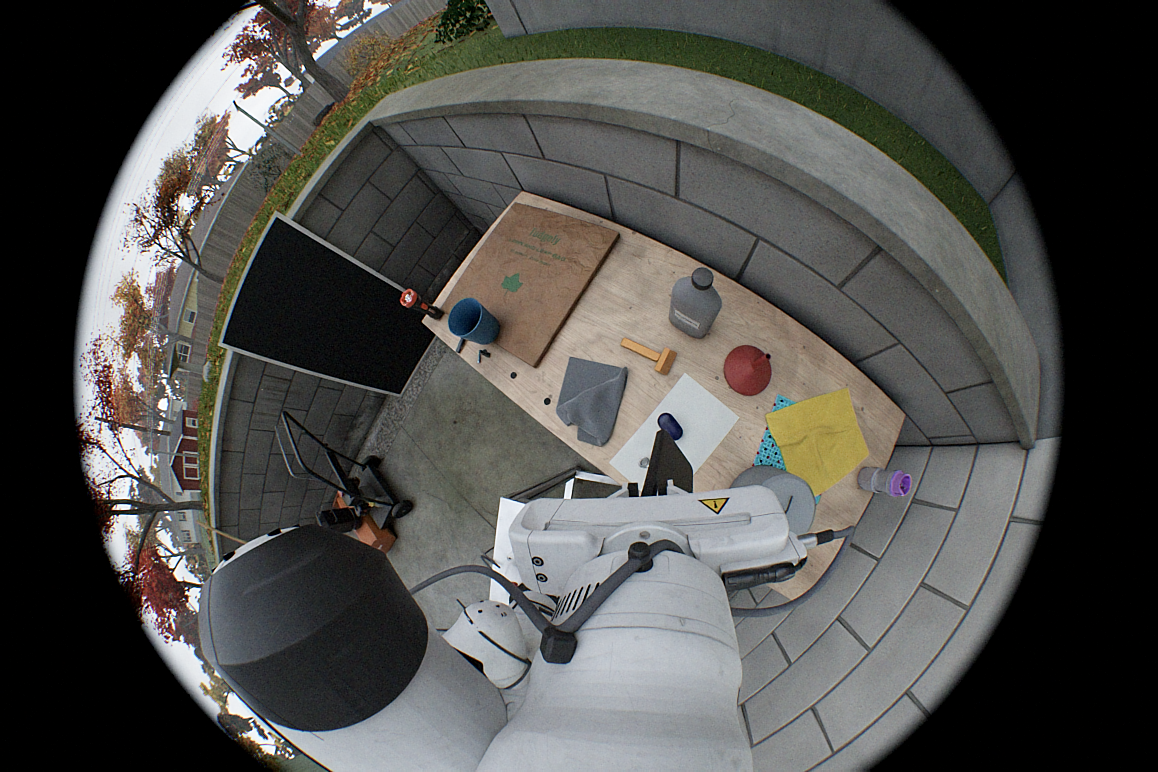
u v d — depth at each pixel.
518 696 0.073
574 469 1.389
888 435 0.446
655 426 0.634
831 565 0.109
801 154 0.263
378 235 1.287
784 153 0.271
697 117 0.320
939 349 0.257
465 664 0.078
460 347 0.810
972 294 0.136
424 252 1.614
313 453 1.588
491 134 0.671
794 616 0.568
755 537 0.132
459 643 0.304
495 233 0.846
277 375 1.136
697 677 0.052
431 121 0.712
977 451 0.205
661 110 0.341
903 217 0.199
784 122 0.277
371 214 1.173
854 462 0.471
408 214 1.356
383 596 0.065
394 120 0.739
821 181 0.255
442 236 1.645
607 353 0.696
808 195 0.294
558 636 0.071
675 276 0.683
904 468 0.497
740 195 0.424
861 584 0.410
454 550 1.621
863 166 0.227
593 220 0.780
